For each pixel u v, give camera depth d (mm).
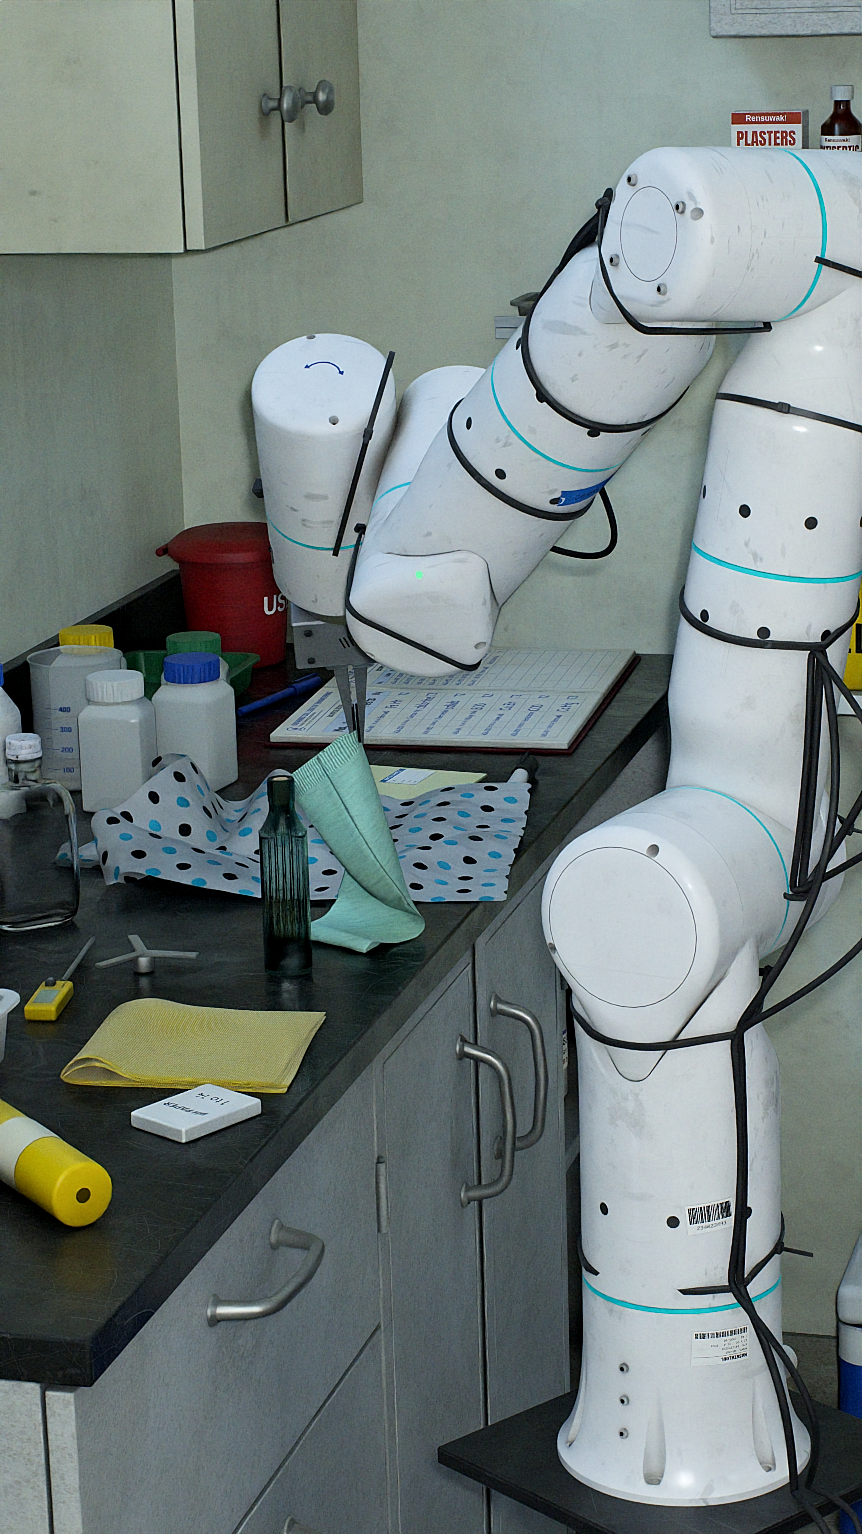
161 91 2907
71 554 3376
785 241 1853
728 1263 1985
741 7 3265
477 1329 2752
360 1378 2420
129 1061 2275
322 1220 2313
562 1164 3036
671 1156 1963
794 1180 3695
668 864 1903
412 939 2560
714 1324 1991
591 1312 2029
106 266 3440
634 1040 1943
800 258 1863
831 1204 3690
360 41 3511
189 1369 2051
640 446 3536
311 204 3227
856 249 1883
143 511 3573
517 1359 2894
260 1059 2282
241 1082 2237
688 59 3421
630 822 1930
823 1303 3722
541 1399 2990
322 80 3168
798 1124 3677
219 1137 2151
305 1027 2345
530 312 1998
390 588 2125
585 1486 2028
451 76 3493
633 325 1892
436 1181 2607
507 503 2048
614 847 1918
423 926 2564
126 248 2951
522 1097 2875
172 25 2890
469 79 3489
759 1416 2021
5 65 2940
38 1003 2396
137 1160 2115
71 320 3352
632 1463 2012
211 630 3503
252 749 3173
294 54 3158
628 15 3427
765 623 1934
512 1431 2106
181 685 3002
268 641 3515
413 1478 2574
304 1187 2269
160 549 3522
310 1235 2191
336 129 3296
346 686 2453
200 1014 2369
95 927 2617
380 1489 2483
